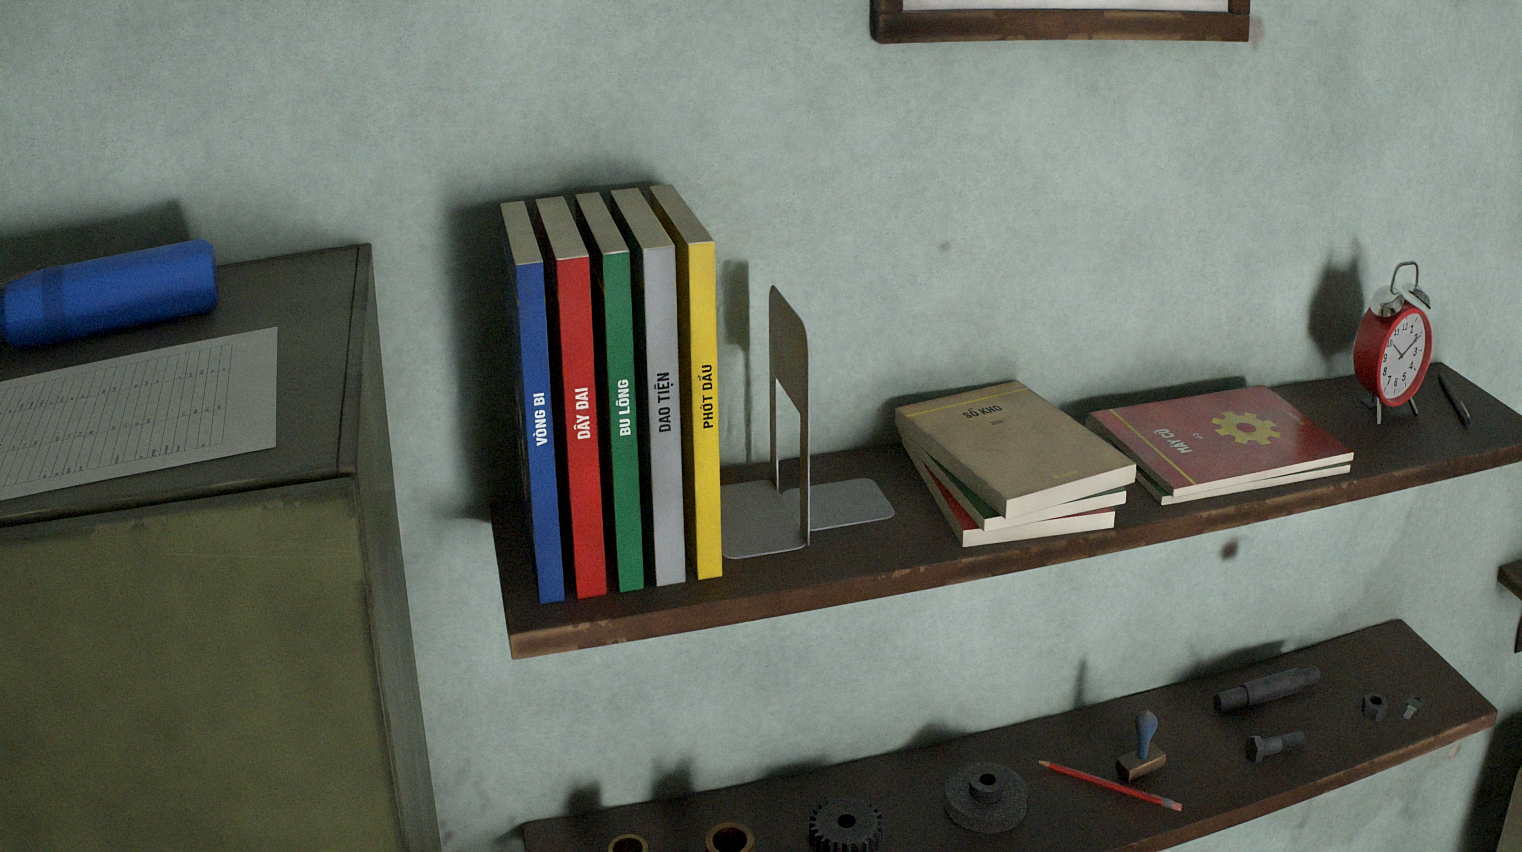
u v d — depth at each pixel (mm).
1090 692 1498
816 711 1403
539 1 1100
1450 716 1421
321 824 783
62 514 700
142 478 729
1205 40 1252
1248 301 1388
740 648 1353
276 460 747
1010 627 1436
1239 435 1278
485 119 1120
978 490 1156
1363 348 1324
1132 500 1203
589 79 1133
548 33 1111
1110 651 1487
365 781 782
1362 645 1569
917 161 1237
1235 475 1202
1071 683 1486
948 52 1210
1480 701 1440
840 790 1391
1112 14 1217
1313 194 1369
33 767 719
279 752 760
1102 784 1369
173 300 950
